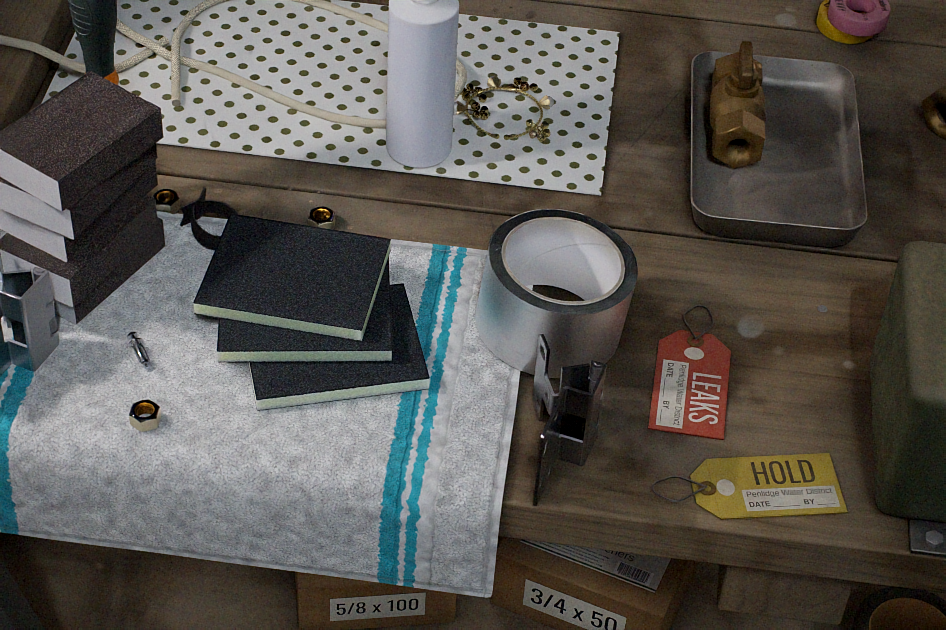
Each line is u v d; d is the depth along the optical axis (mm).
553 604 1750
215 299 1284
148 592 1783
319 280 1303
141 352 1284
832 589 1289
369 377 1270
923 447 1163
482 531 1225
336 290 1297
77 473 1237
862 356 1333
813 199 1447
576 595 1726
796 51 1593
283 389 1258
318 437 1245
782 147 1491
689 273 1386
